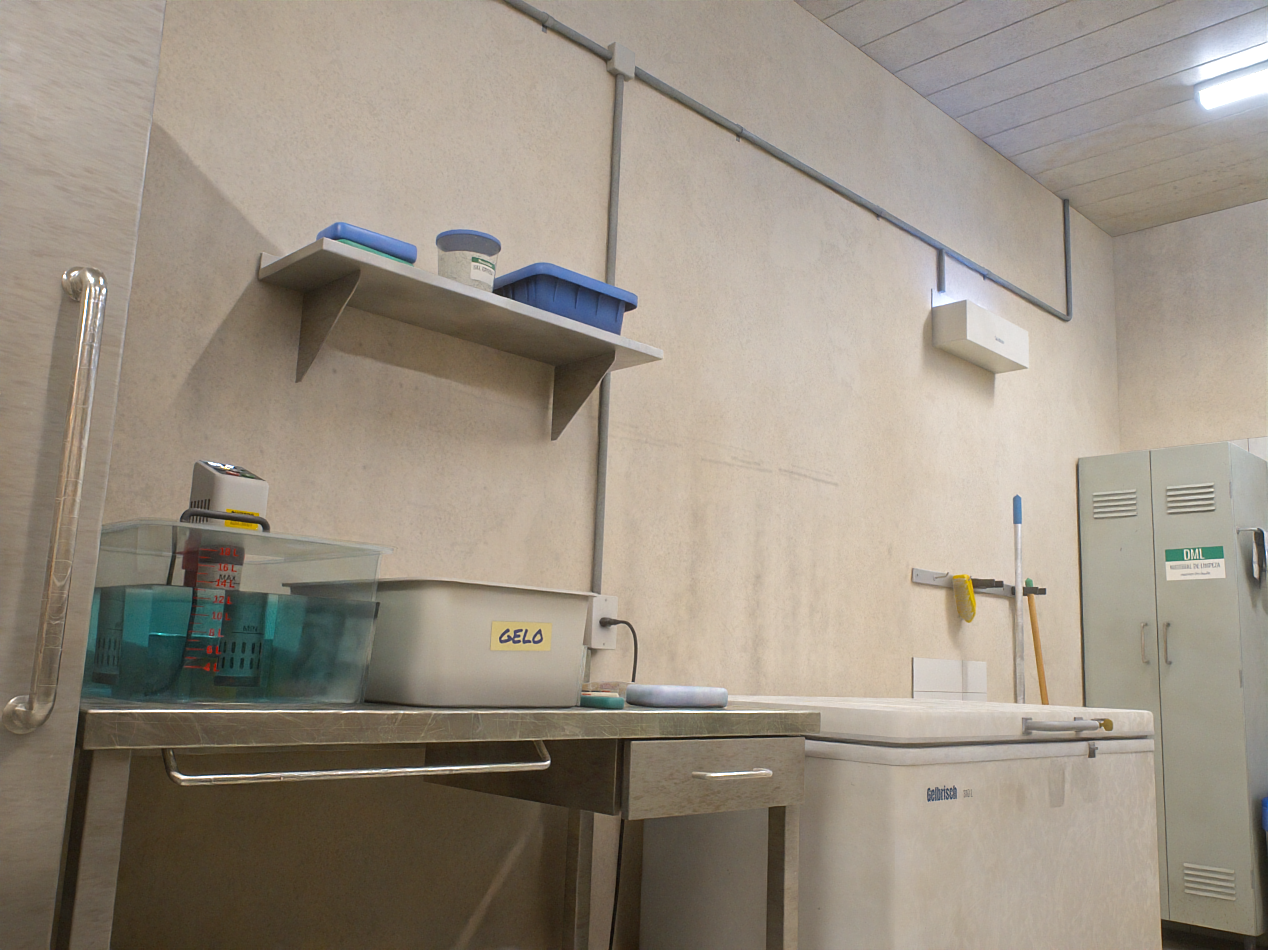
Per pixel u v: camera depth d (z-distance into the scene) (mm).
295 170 2022
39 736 972
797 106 3200
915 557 3428
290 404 1970
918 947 1904
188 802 1777
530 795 1749
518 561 2306
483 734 1417
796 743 1884
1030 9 3235
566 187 2508
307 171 2039
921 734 1970
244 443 1902
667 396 2684
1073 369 4416
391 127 2182
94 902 1099
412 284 1932
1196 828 3829
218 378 1880
